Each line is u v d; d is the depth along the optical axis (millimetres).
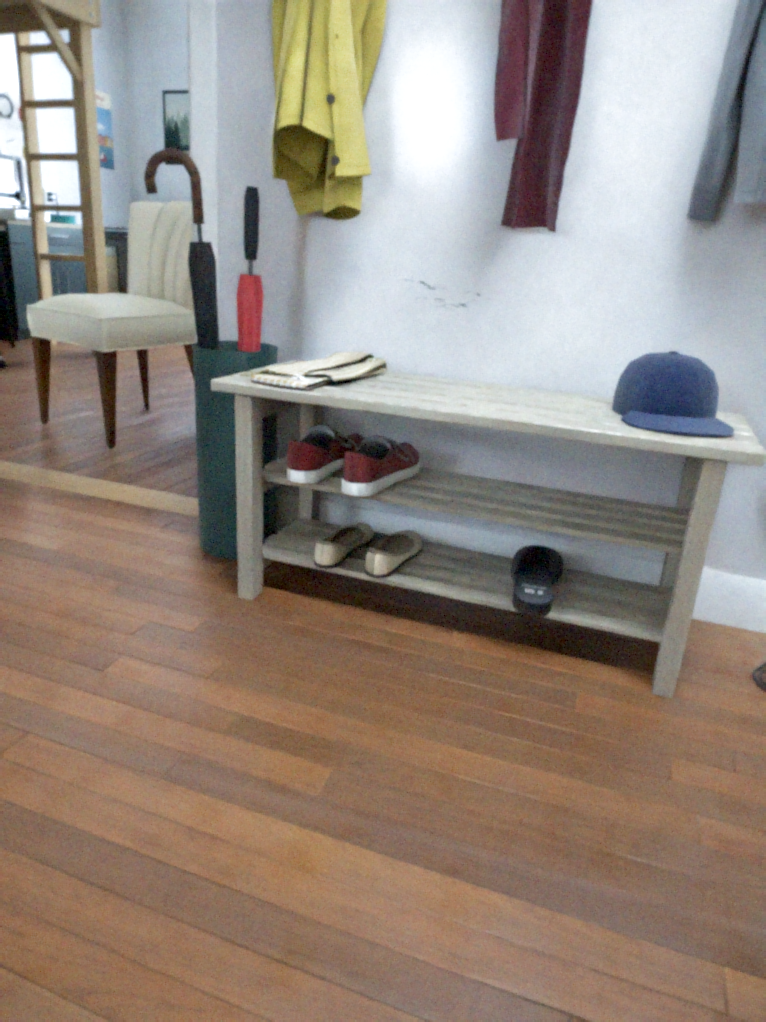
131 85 5907
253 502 1384
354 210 1448
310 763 1000
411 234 1462
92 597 1422
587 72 1265
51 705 1085
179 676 1181
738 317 1303
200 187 1431
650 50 1222
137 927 740
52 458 2291
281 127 1310
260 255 1591
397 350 1550
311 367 1349
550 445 1498
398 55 1364
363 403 1226
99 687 1138
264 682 1181
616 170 1298
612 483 1478
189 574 1548
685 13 1188
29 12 3874
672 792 986
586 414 1219
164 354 4552
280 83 1286
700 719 1153
